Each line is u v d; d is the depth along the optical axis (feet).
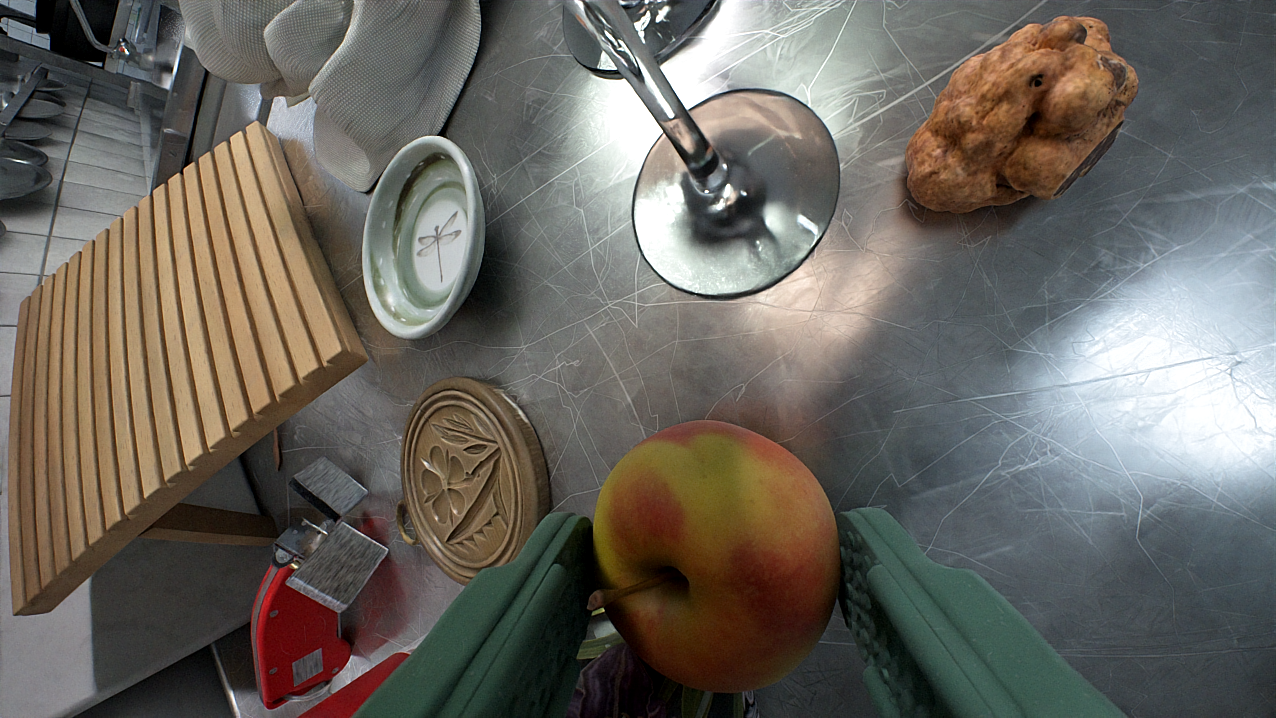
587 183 0.467
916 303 0.304
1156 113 0.222
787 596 0.196
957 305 0.290
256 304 0.717
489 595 0.196
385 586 0.721
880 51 0.311
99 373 0.694
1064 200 0.254
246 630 0.895
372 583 0.748
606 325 0.454
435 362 0.623
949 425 0.293
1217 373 0.210
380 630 0.740
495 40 0.554
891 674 0.188
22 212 1.567
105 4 2.768
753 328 0.370
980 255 0.282
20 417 0.683
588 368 0.468
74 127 2.515
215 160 0.937
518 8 0.530
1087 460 0.249
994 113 0.211
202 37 0.515
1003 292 0.275
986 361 0.281
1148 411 0.231
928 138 0.252
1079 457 0.252
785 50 0.351
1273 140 0.184
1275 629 0.182
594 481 0.465
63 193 1.879
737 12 0.373
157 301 0.755
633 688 0.274
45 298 0.806
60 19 2.522
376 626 0.748
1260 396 0.196
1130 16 0.223
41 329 0.766
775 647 0.198
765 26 0.359
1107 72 0.169
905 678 0.169
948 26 0.285
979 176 0.237
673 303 0.412
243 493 1.100
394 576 0.702
